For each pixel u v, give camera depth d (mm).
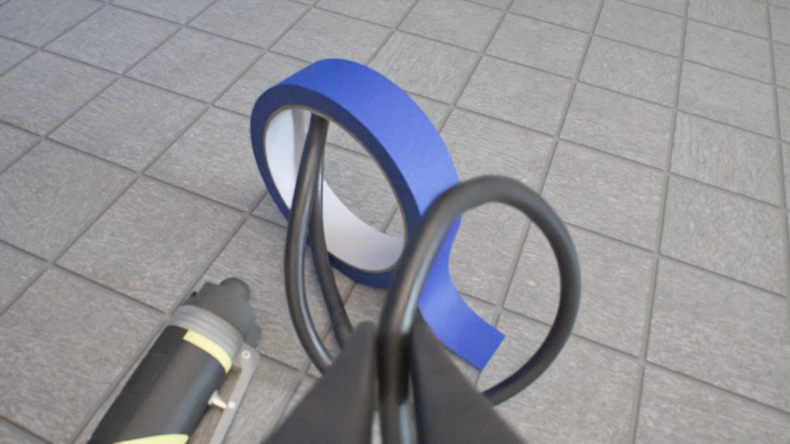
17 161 313
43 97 349
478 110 366
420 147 210
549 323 267
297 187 205
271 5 434
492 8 452
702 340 266
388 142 203
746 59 429
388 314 122
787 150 361
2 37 388
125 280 267
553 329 216
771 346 266
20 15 406
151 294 263
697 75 410
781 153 359
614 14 459
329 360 219
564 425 235
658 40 437
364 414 88
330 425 82
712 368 256
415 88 377
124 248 279
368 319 262
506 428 81
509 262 289
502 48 415
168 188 306
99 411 227
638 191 328
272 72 379
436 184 214
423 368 103
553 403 241
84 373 237
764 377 255
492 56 407
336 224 282
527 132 355
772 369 258
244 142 333
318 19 425
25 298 258
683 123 372
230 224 293
